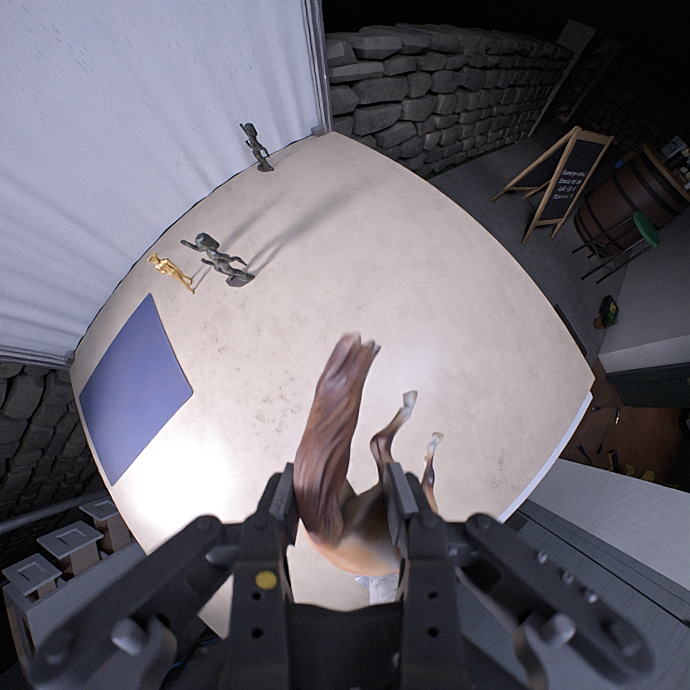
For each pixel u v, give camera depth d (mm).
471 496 420
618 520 381
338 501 83
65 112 147
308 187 586
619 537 338
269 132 549
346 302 512
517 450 432
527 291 502
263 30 239
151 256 373
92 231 371
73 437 799
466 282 511
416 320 499
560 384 452
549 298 1284
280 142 612
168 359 504
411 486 88
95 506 818
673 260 735
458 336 488
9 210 167
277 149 636
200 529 51
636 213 679
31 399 470
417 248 531
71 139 187
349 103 634
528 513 802
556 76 877
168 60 197
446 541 51
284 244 548
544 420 439
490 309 497
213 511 433
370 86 596
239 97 377
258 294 526
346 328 501
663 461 909
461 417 457
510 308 495
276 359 496
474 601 563
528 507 838
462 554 52
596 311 1247
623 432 1035
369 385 478
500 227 1401
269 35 255
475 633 420
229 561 52
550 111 2004
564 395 445
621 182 768
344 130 769
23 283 269
